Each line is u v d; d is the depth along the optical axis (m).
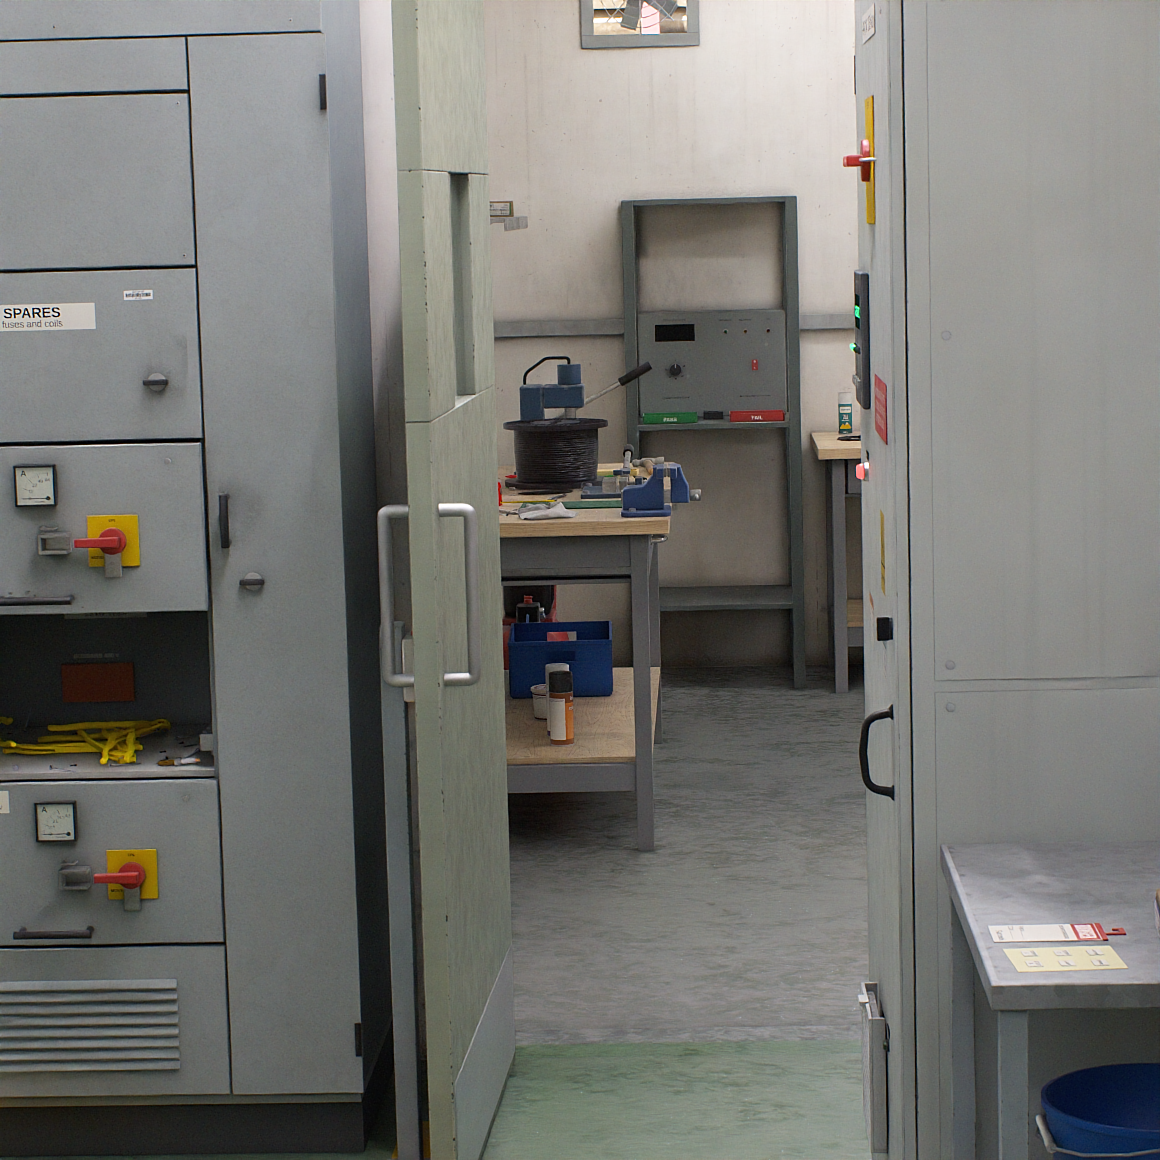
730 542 10.829
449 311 5.044
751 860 7.682
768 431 10.773
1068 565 3.878
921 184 3.825
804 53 10.597
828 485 10.694
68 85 5.123
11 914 5.312
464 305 5.404
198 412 5.185
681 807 8.378
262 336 5.163
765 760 9.046
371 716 5.643
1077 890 3.605
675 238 10.698
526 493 8.397
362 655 5.519
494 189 10.701
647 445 10.796
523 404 8.996
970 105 3.809
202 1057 5.334
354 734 5.370
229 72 5.108
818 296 10.705
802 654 10.344
